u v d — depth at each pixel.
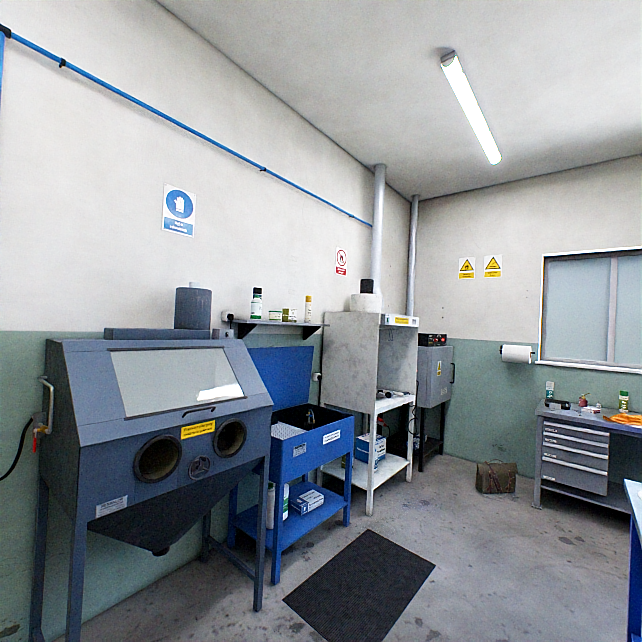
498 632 1.699
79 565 1.109
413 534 2.475
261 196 2.462
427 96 2.468
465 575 2.085
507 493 3.180
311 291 2.951
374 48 2.065
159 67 1.851
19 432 1.431
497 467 3.183
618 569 2.206
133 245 1.773
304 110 2.699
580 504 3.038
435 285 4.298
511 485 3.185
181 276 1.990
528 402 3.583
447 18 1.843
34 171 1.446
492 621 1.762
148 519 1.359
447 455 4.073
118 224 1.713
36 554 1.430
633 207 3.112
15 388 1.416
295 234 2.764
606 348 3.331
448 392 4.005
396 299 4.309
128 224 1.750
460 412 4.031
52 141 1.491
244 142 2.325
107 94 1.656
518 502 3.020
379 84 2.370
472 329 3.985
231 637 1.603
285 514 2.255
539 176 3.607
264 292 2.515
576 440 2.755
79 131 1.569
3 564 1.403
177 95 1.937
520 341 3.658
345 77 2.319
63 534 1.566
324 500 2.539
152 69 1.822
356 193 3.480
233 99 2.242
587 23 1.833
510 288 3.742
